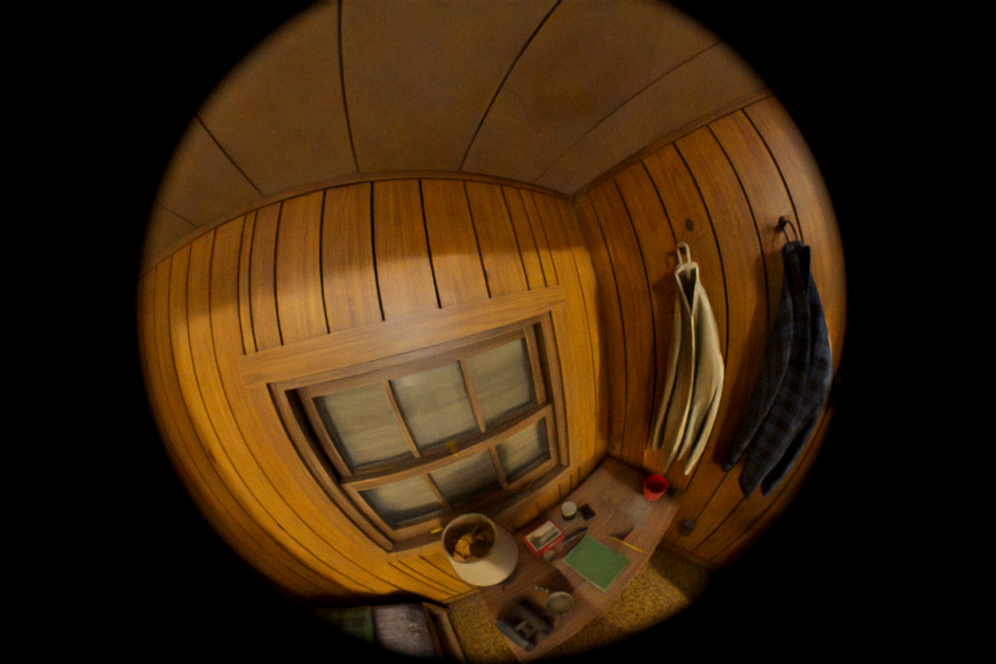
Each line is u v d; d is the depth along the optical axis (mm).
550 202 613
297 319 252
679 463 346
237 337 159
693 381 305
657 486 364
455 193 440
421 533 295
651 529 207
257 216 183
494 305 450
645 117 212
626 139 315
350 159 259
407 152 315
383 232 352
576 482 594
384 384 378
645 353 539
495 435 457
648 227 440
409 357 362
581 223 688
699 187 241
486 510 402
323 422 289
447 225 425
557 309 548
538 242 557
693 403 288
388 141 261
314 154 190
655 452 463
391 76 117
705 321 272
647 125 237
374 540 206
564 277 598
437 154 353
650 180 370
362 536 190
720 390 217
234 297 158
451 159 385
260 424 153
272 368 200
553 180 562
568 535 340
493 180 493
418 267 387
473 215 459
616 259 590
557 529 361
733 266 220
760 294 154
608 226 579
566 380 548
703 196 242
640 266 508
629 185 444
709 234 265
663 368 471
